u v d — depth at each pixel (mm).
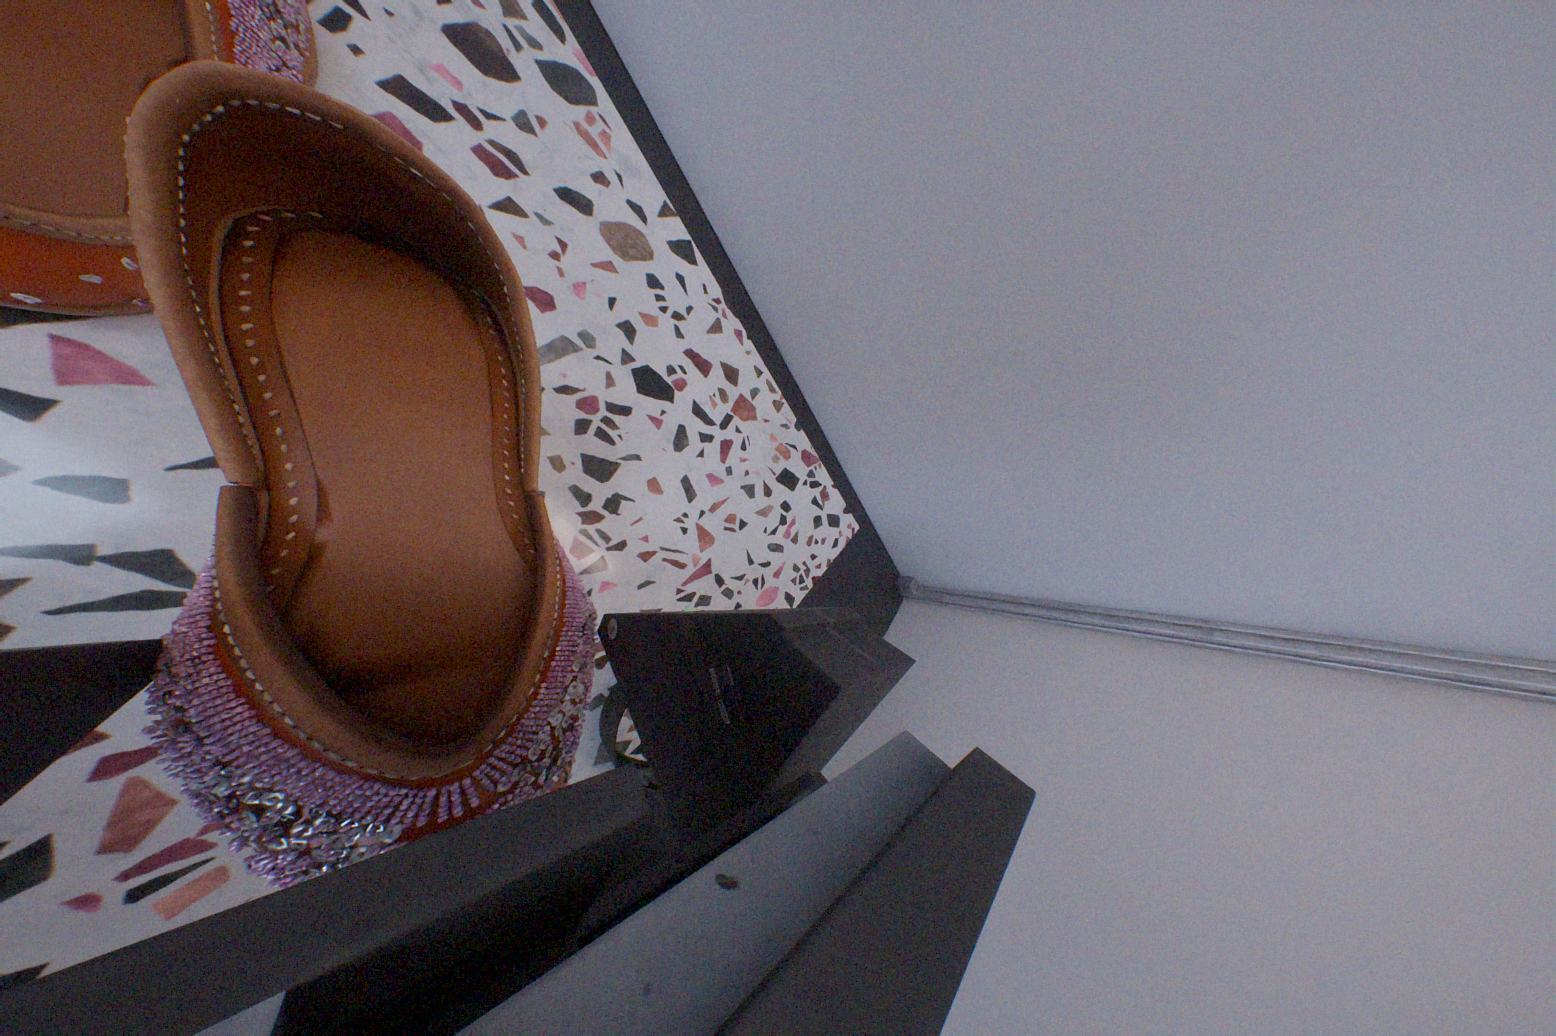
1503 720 244
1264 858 237
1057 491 319
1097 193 176
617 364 229
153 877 121
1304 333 180
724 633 66
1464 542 215
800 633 58
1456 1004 178
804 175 226
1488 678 248
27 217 86
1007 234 203
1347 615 283
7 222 85
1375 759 252
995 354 255
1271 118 141
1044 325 228
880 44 172
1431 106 126
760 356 324
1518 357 157
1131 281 195
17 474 104
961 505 388
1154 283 191
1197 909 231
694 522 277
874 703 63
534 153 192
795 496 368
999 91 166
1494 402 170
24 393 104
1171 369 216
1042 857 278
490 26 176
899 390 314
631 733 246
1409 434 191
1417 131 131
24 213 86
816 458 392
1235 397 212
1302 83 133
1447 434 184
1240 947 214
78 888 112
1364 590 263
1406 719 262
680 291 260
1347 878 219
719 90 213
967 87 170
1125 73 148
